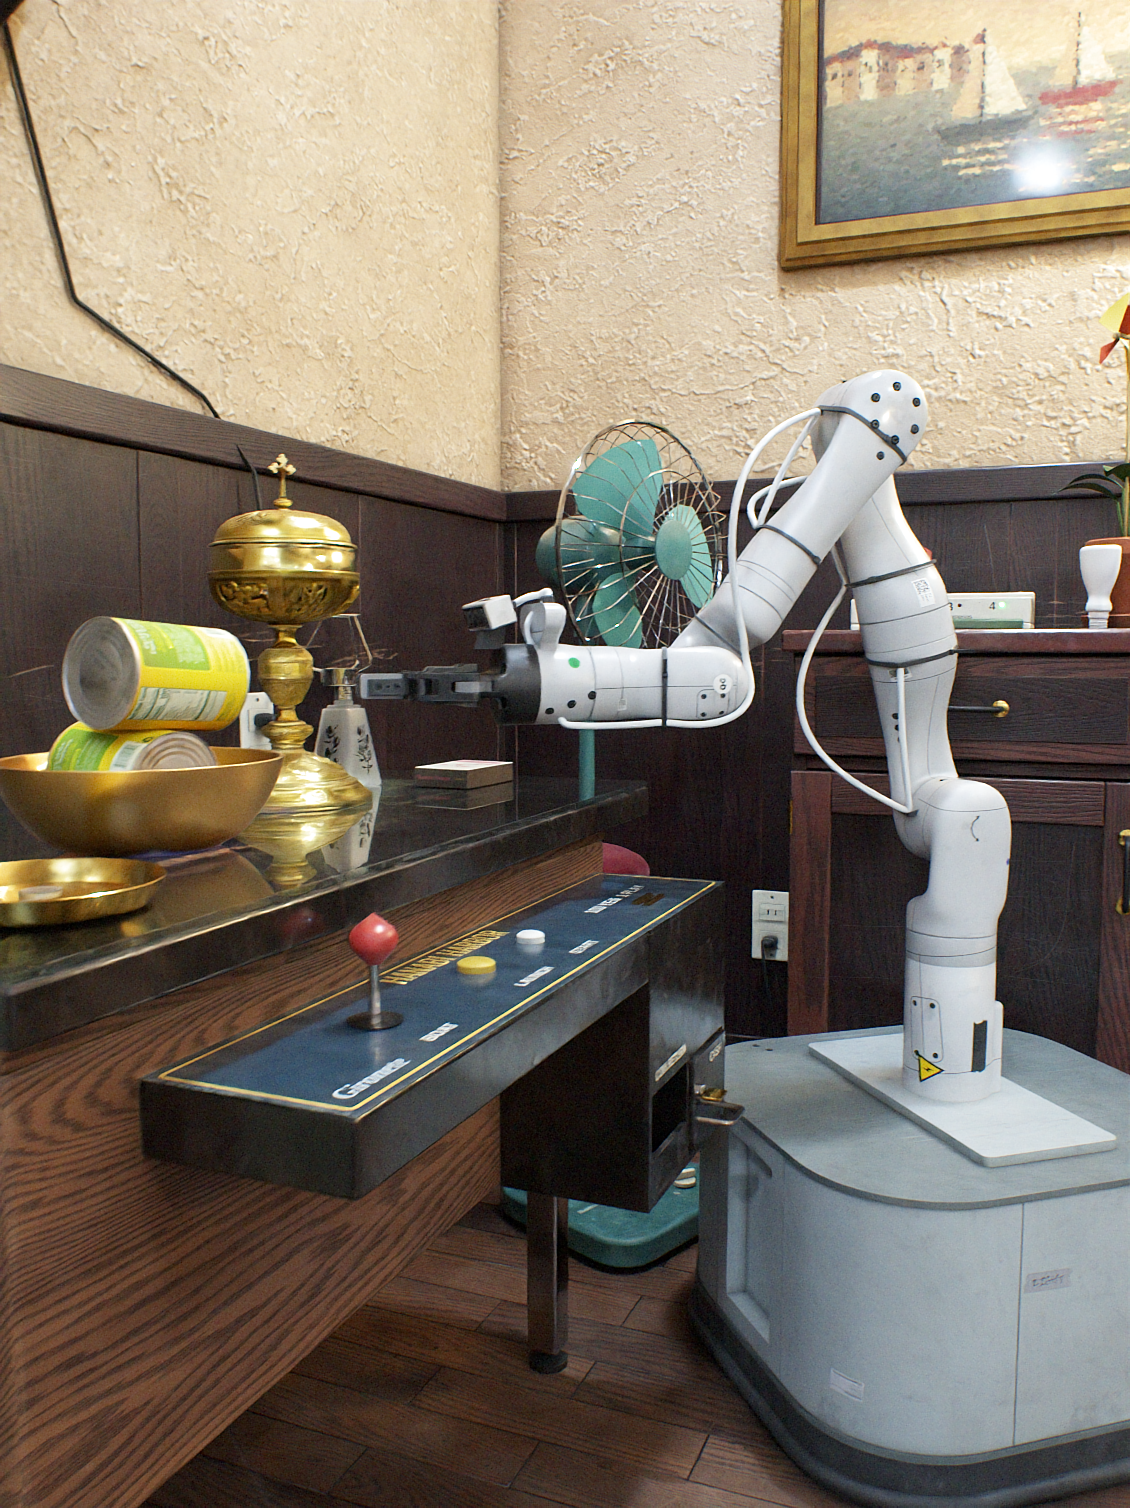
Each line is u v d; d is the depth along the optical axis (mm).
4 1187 596
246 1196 767
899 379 1192
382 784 1349
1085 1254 1110
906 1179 1117
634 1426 1239
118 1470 668
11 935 644
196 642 868
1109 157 1843
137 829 809
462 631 2159
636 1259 1542
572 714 1147
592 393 2209
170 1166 701
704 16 2078
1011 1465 1104
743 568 1195
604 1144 1062
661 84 2116
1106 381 1881
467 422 2166
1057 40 1858
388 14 1884
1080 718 1523
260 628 1634
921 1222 1079
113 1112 658
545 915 1085
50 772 789
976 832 1255
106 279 1368
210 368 1535
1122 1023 1533
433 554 2055
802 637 1639
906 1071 1317
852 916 1663
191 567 1505
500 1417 1255
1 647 1244
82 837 813
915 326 1985
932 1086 1288
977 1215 1076
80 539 1337
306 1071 686
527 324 2248
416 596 2008
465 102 2121
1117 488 1869
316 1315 842
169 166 1454
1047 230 1871
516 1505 1123
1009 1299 1091
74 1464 638
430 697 1088
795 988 1695
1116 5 1822
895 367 2002
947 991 1273
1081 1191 1100
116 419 1363
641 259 2155
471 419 2179
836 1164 1150
